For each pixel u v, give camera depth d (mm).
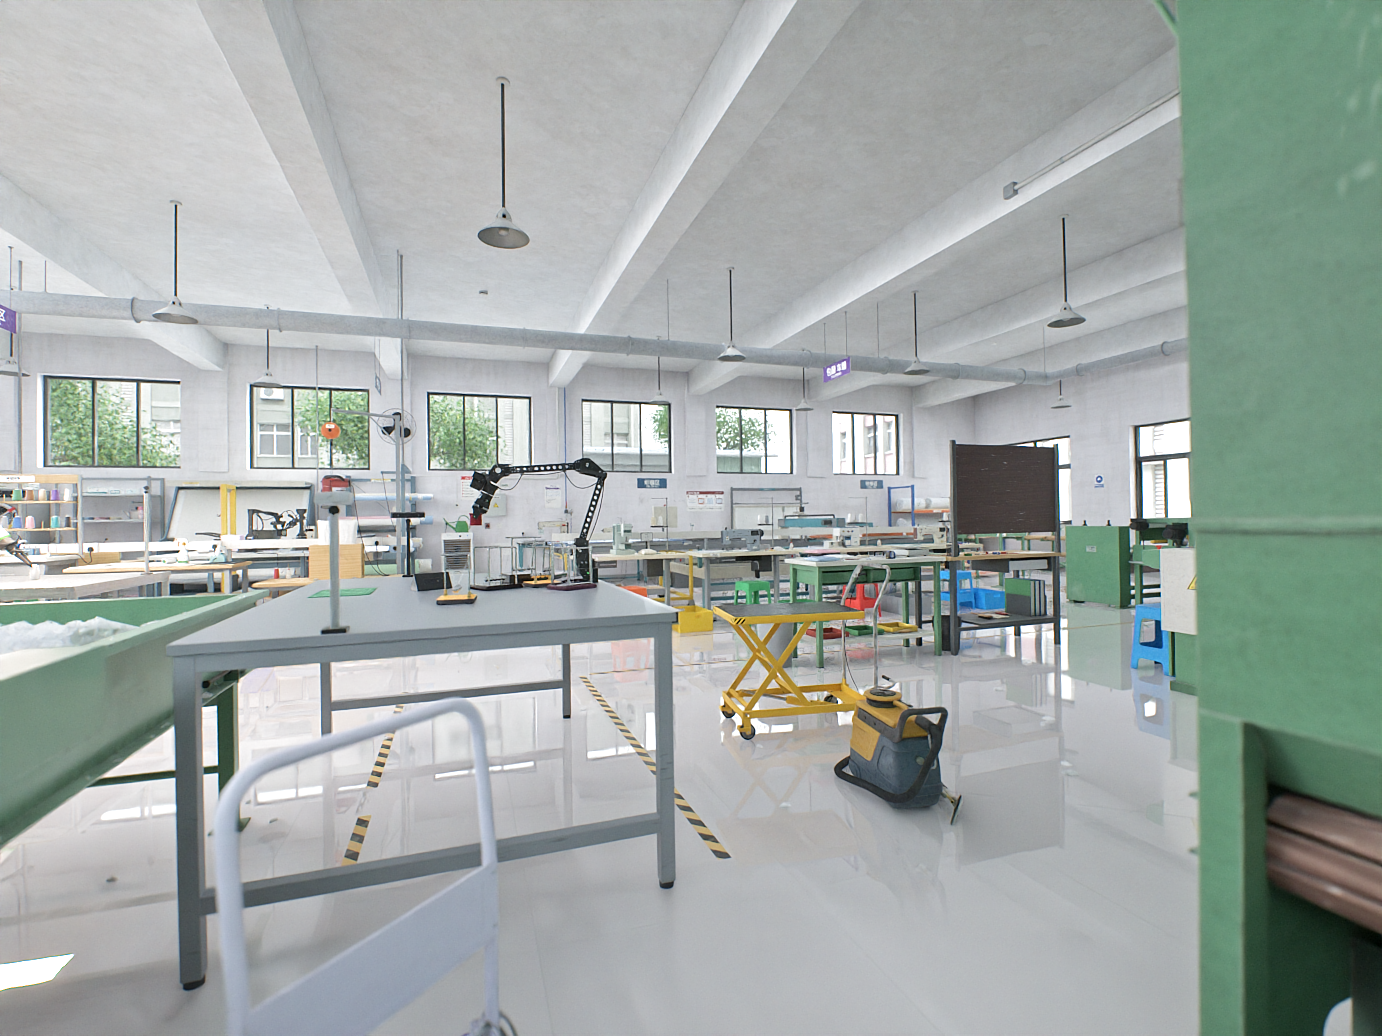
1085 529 7957
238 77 3473
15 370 7458
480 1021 1163
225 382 10076
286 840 2288
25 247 5500
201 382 9970
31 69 3968
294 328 6402
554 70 4116
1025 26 3782
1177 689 4011
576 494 11938
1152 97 4083
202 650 1552
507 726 3557
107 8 3516
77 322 8929
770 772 2858
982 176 5450
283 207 5825
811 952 1661
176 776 1538
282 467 10501
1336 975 1010
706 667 4916
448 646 1755
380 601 2345
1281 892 964
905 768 2419
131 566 5352
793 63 3454
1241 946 856
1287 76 795
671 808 1969
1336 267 754
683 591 10167
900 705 2558
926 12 3672
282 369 10391
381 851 2206
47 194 5479
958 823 2349
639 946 1696
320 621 1876
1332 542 765
